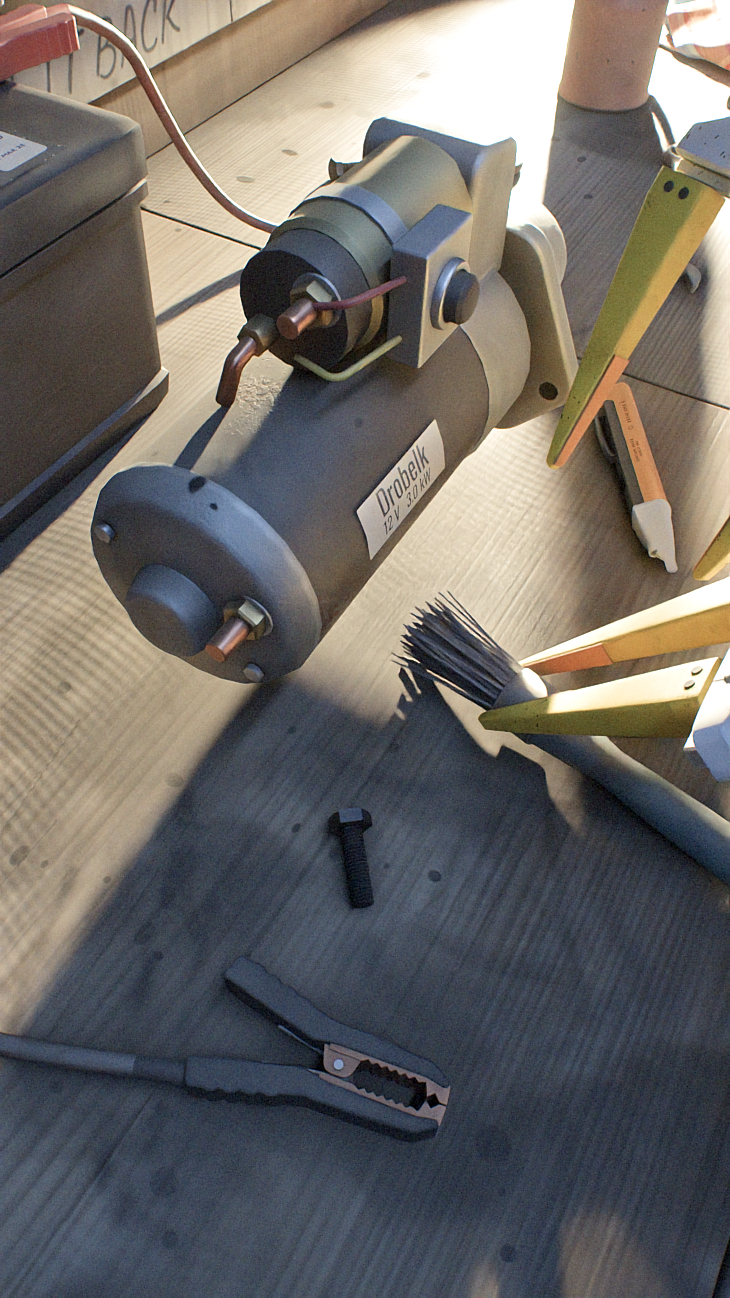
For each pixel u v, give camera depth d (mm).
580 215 785
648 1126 365
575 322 691
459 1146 359
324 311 365
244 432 386
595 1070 377
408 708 481
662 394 641
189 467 373
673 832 420
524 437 611
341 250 371
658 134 878
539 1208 347
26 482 543
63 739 466
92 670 492
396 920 413
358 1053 364
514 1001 393
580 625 517
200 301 698
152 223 764
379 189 391
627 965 403
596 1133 363
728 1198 350
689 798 424
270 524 369
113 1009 388
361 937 408
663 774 460
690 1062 379
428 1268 335
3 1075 372
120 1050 378
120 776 454
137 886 420
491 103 911
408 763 461
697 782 458
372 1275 334
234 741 467
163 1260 335
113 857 428
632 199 803
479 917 414
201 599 384
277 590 372
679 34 985
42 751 462
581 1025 387
